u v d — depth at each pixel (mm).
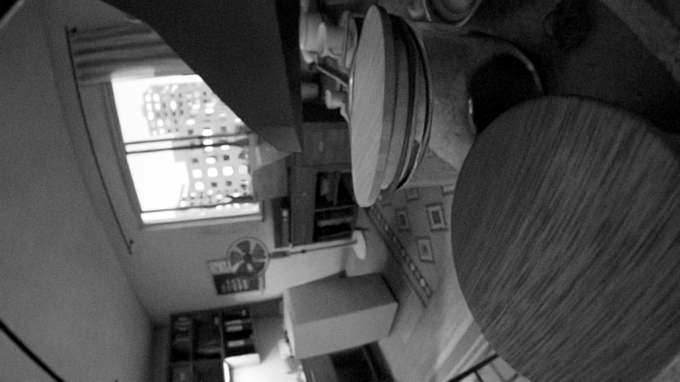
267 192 2367
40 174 1452
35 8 1259
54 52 1531
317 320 2103
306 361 2766
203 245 2810
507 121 92
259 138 2388
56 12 1406
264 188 2347
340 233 2691
